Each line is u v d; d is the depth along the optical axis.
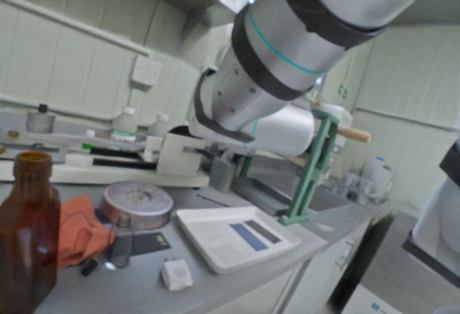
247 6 0.191
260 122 0.322
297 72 0.176
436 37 1.436
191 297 0.246
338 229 0.638
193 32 0.733
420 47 1.519
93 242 0.230
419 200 1.445
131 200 0.358
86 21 0.517
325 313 1.280
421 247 0.236
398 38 1.648
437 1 1.241
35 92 0.497
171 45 0.700
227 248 0.372
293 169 1.459
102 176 0.417
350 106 1.877
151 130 0.765
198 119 0.296
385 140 1.681
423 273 0.924
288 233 0.472
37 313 0.163
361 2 0.110
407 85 1.580
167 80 0.738
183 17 0.689
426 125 1.461
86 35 0.529
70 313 0.174
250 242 0.414
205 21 0.710
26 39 0.447
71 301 0.186
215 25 0.723
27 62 0.464
